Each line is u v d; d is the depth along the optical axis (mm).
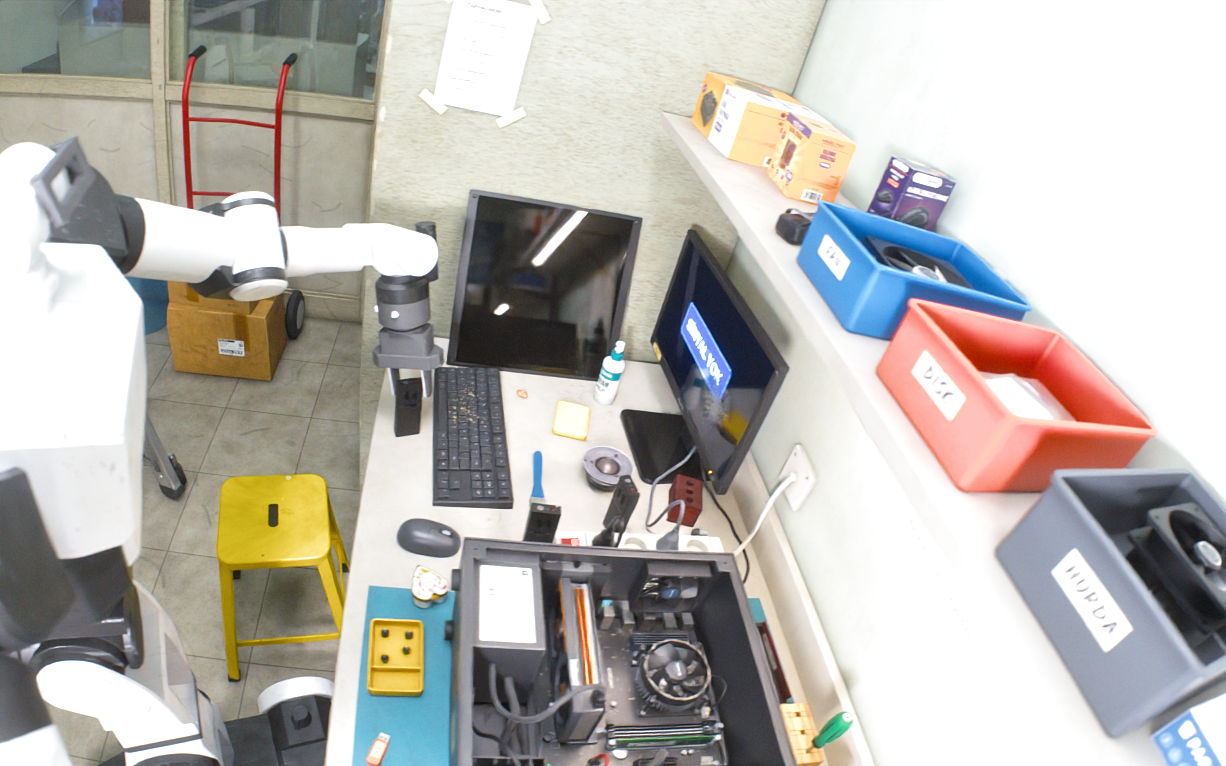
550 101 1156
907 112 865
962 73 751
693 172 1285
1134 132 506
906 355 509
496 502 1066
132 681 576
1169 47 457
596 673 734
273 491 1429
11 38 1974
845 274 606
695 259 1224
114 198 551
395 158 1178
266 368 2308
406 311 1004
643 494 1191
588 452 1177
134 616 601
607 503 1151
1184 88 446
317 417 2279
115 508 399
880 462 870
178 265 664
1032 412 488
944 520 413
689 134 1061
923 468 452
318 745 1234
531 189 1262
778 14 1099
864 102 972
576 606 807
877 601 830
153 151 2176
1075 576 326
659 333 1371
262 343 2235
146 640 685
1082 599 319
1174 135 462
